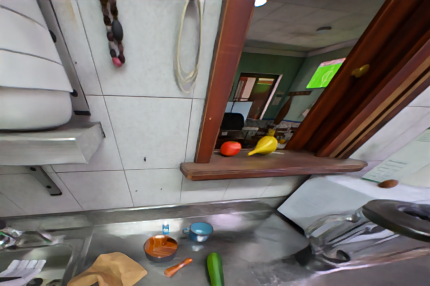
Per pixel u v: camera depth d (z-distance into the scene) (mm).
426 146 414
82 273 458
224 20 245
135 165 457
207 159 461
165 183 537
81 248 560
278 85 4214
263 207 756
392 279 484
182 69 288
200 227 619
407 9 362
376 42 403
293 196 673
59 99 200
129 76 292
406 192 459
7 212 532
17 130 212
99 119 343
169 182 536
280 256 548
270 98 4479
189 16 244
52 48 174
